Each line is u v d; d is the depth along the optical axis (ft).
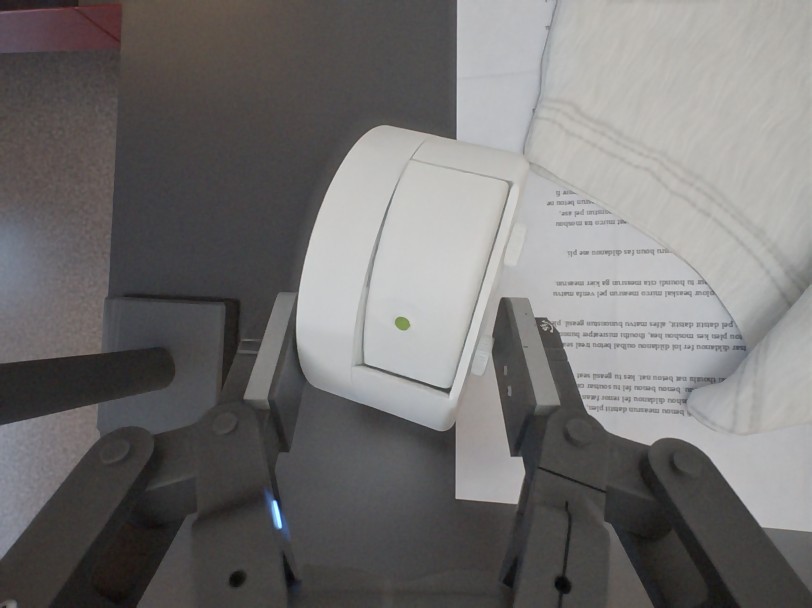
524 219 0.572
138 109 0.691
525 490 0.328
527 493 0.327
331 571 0.236
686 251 0.527
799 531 0.508
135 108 0.692
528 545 0.225
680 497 0.262
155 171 0.684
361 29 0.621
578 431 0.287
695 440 0.529
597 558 0.222
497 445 0.574
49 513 0.249
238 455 0.276
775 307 0.508
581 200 0.559
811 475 0.506
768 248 0.511
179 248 0.673
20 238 4.198
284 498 0.633
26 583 0.224
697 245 0.525
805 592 0.228
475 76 0.588
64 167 4.113
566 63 0.537
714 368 0.526
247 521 0.231
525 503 0.321
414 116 0.604
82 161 4.075
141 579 0.285
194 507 0.306
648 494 0.279
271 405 0.316
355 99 0.621
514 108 0.577
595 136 0.547
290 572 0.272
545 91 0.552
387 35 0.614
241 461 0.273
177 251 0.674
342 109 0.625
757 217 0.514
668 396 0.536
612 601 0.545
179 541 0.665
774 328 0.475
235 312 0.642
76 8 2.048
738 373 0.481
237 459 0.274
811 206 0.503
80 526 0.244
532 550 0.224
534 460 0.315
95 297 4.024
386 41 0.614
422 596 0.226
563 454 0.280
